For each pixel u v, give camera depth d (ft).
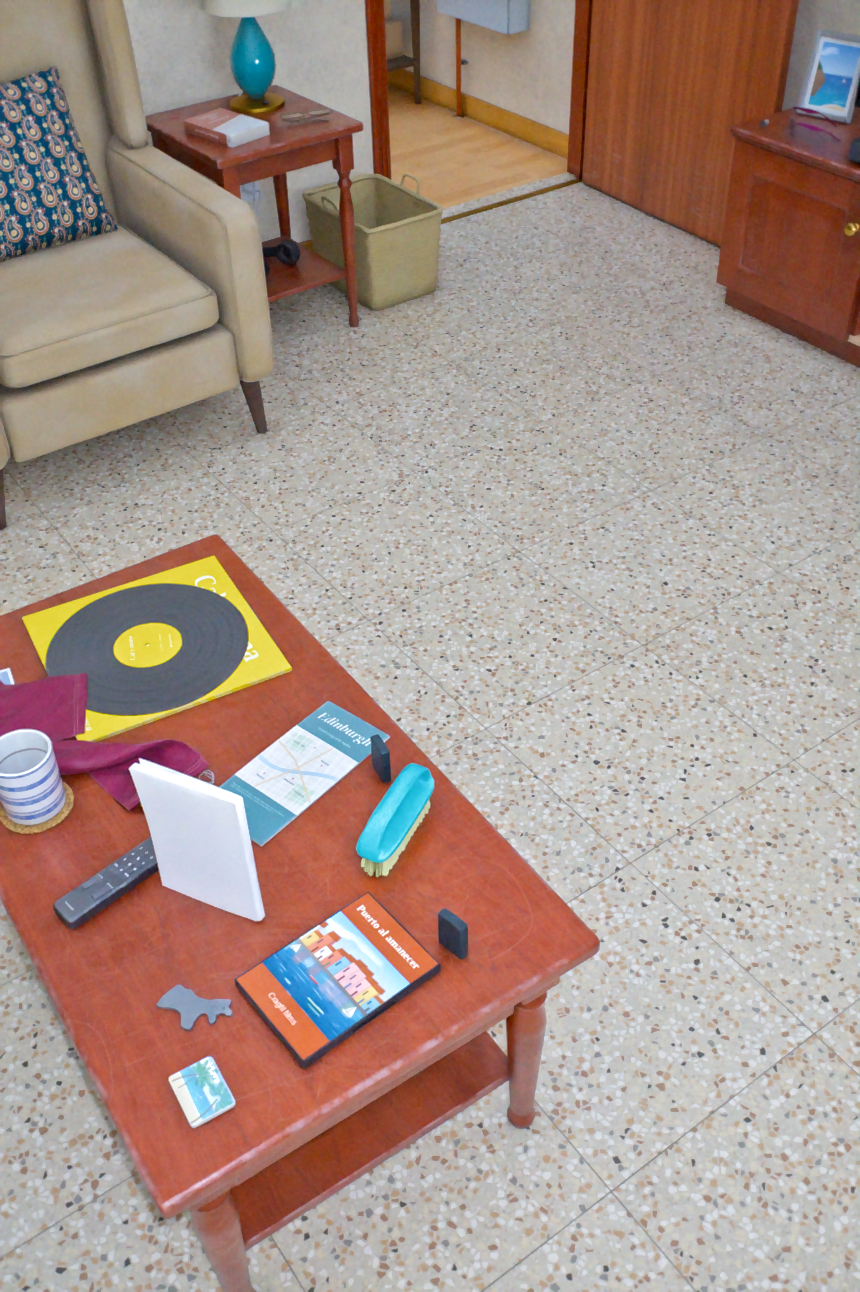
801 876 6.645
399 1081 4.691
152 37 10.623
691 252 12.856
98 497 9.605
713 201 12.719
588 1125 5.598
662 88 12.714
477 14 14.862
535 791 7.160
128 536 9.197
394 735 5.499
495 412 10.450
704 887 6.605
